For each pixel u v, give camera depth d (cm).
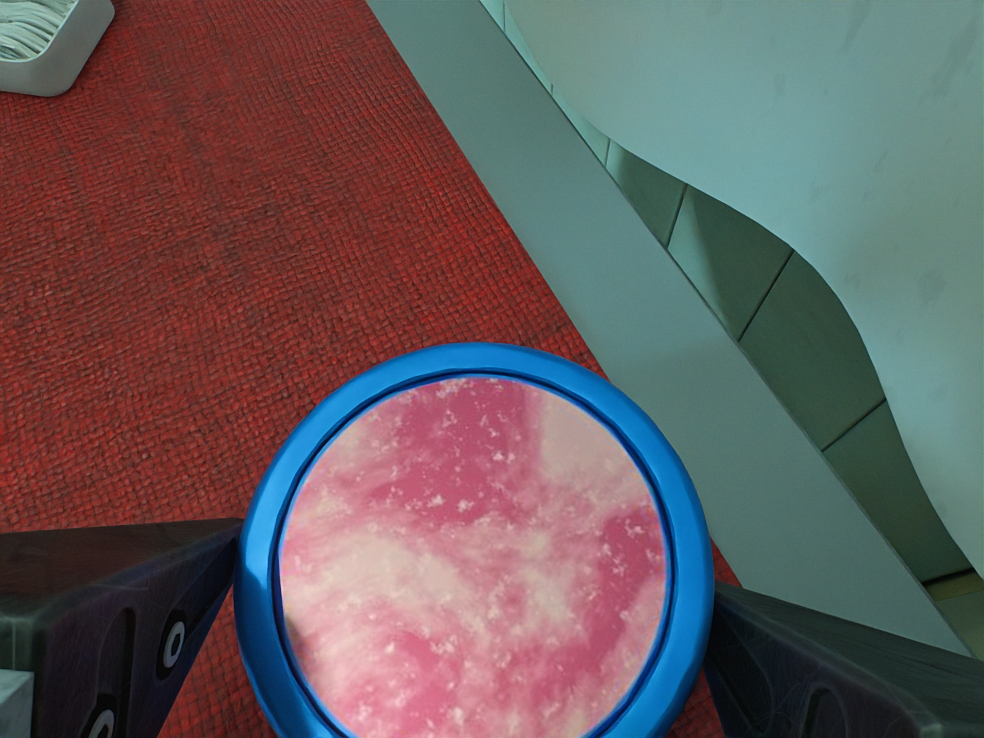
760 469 13.3
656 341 14.6
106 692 6.7
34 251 15.9
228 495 13.3
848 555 12.6
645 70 14.7
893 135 11.8
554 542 9.6
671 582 9.3
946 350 11.9
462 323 14.7
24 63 16.9
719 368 14.3
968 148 10.6
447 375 10.8
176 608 8.3
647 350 14.5
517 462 10.1
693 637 8.9
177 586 8.0
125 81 18.1
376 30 18.7
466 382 10.7
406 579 9.4
